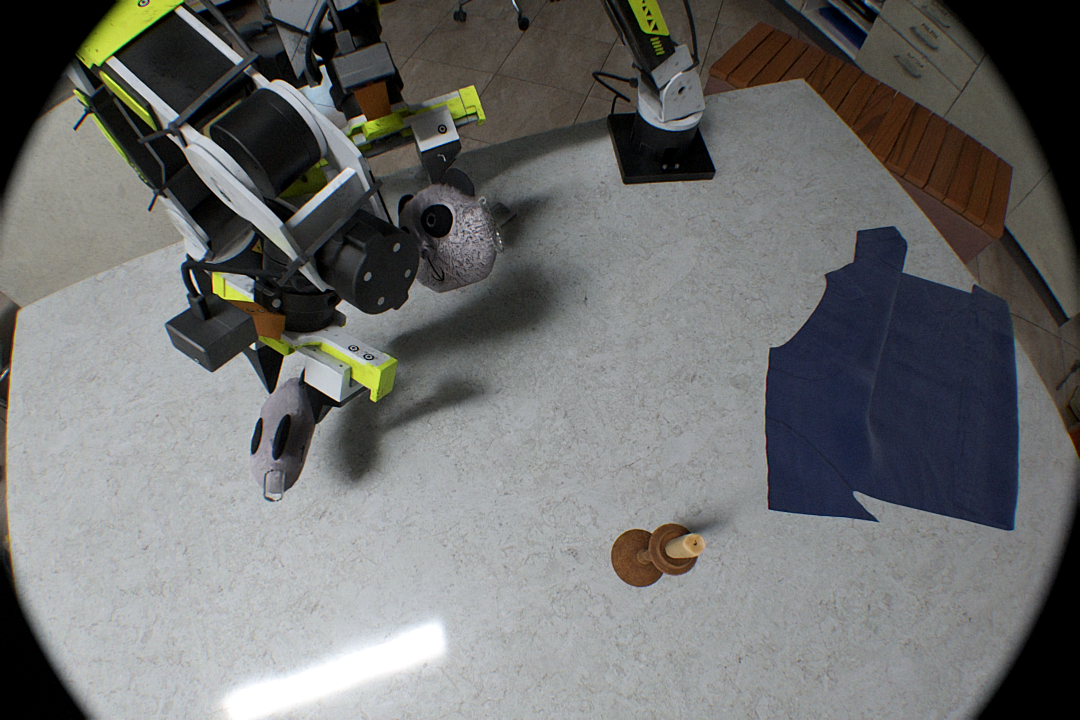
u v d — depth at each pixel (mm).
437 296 637
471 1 2202
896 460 548
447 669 466
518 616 486
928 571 498
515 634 479
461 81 1941
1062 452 550
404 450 554
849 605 487
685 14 2177
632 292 641
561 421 569
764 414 574
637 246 671
